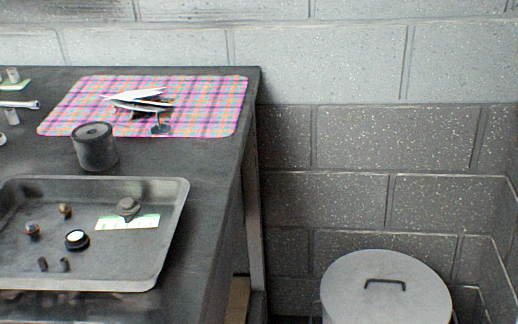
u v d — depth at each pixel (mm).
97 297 688
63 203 816
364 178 1416
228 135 998
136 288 679
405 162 1375
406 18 1172
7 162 962
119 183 834
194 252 745
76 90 1187
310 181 1439
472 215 1449
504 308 1379
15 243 780
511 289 1331
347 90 1276
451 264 1553
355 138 1350
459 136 1318
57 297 693
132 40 1261
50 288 696
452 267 1563
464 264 1548
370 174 1407
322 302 1296
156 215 809
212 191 859
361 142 1355
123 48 1275
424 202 1441
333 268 1381
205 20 1215
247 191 1403
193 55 1266
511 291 1329
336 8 1170
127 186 835
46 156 972
